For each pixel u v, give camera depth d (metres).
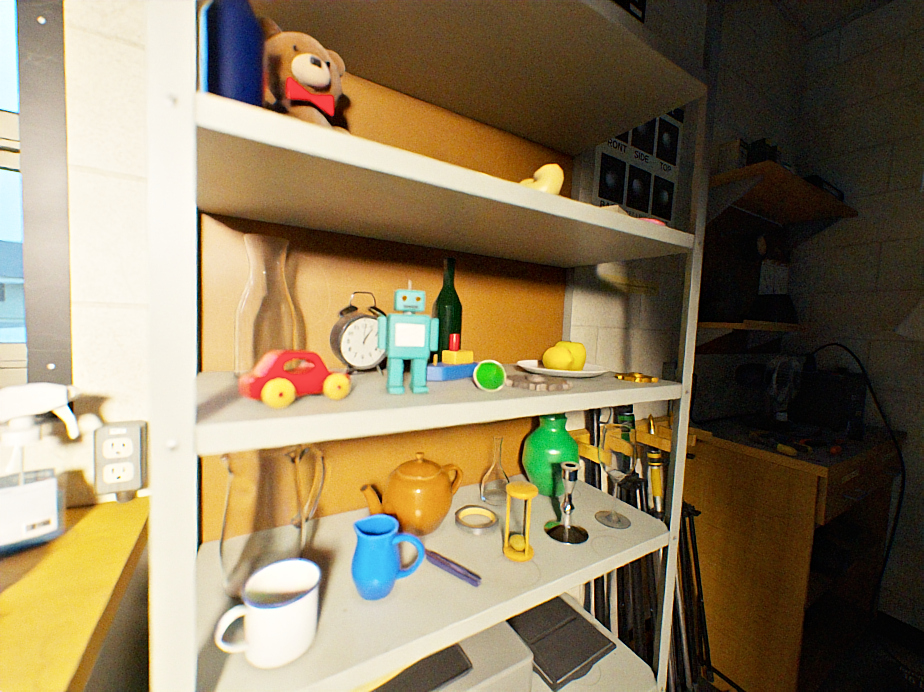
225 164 0.420
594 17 0.574
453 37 0.628
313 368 0.466
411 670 0.624
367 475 0.818
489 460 0.985
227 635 0.483
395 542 0.561
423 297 0.548
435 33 0.621
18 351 0.695
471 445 0.952
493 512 0.799
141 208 0.601
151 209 0.317
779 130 1.686
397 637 0.492
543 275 1.029
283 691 0.415
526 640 0.864
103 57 0.566
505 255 0.911
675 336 1.396
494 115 0.859
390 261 0.806
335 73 0.592
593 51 0.645
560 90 0.756
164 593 0.343
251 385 0.412
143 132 0.595
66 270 0.572
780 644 1.127
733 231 1.424
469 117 0.872
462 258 0.896
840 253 1.659
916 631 1.463
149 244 0.318
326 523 0.752
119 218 0.589
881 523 1.522
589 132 0.915
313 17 0.599
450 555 0.668
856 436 1.316
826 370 1.641
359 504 0.814
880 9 1.559
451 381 0.668
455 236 0.729
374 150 0.411
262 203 0.566
